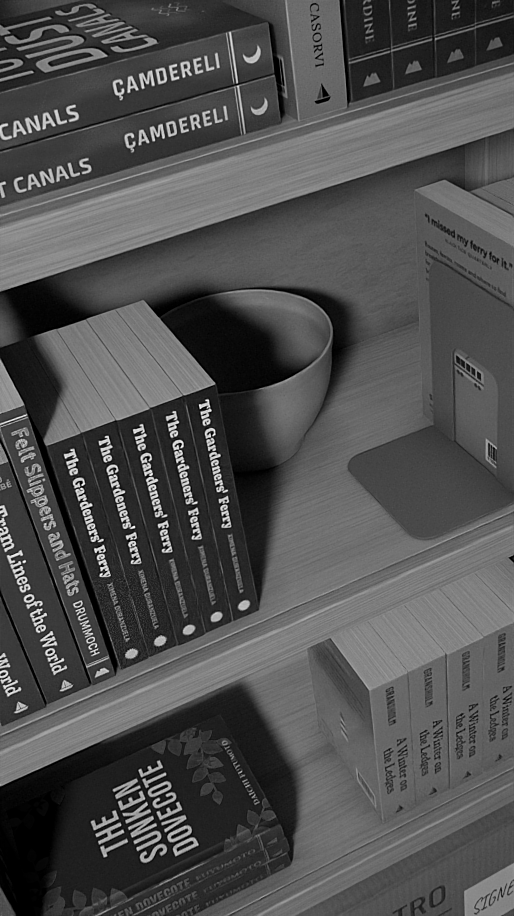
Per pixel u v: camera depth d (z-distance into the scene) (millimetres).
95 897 849
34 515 590
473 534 752
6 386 567
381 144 533
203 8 536
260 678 1104
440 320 783
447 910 1075
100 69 476
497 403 749
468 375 780
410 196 924
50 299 827
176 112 501
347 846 933
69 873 869
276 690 1088
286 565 752
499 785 962
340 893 992
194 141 513
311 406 799
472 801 952
